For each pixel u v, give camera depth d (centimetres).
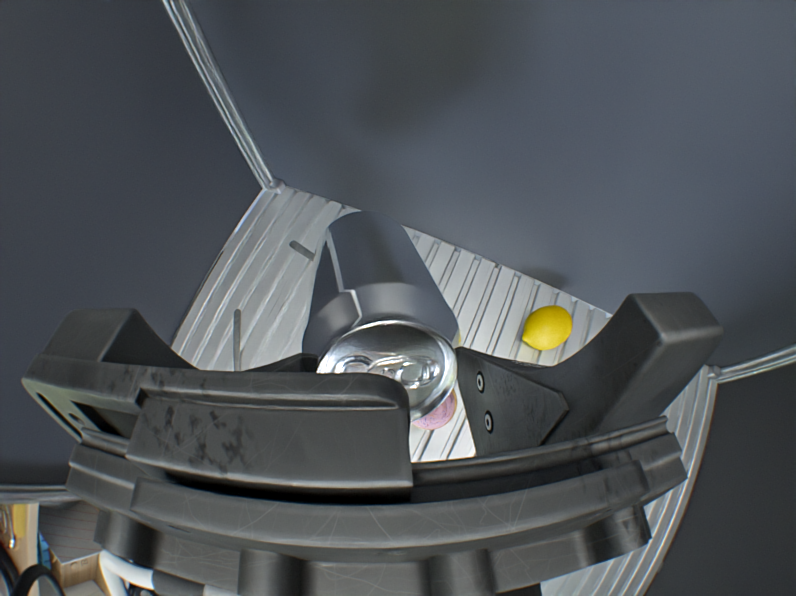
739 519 19.6
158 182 32.1
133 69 21.0
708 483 29.5
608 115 18.7
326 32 22.2
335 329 11.7
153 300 38.3
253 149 43.9
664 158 18.7
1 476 14.2
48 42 10.3
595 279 37.6
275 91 31.6
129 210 29.5
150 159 29.4
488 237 41.4
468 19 17.2
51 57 11.6
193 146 34.7
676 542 28.7
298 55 25.6
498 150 27.8
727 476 26.3
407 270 13.6
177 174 34.4
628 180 22.7
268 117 36.7
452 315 13.2
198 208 40.6
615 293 37.8
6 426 16.3
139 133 26.2
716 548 20.4
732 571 15.1
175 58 25.0
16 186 14.3
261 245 50.1
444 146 30.5
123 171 26.5
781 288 18.3
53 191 18.8
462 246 46.4
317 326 12.2
